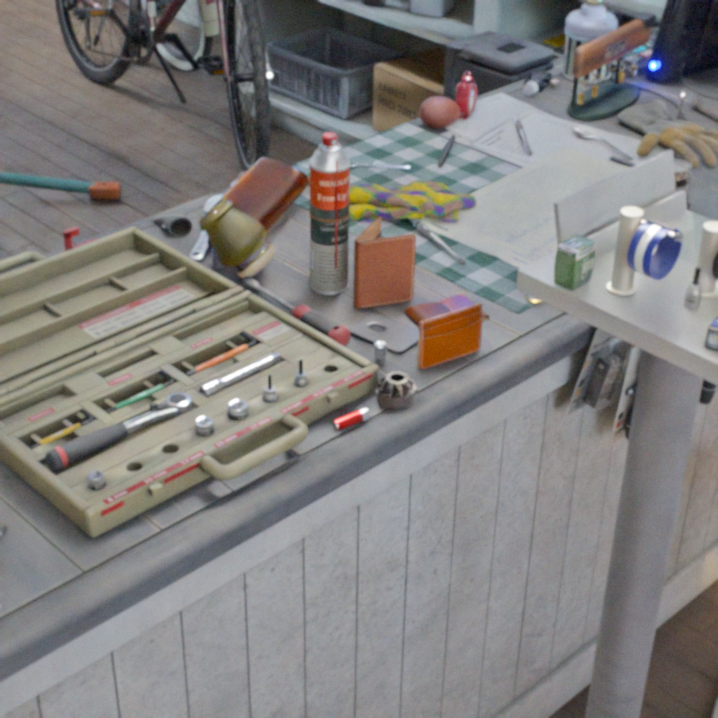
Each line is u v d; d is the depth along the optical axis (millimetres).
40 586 1369
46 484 1465
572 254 1445
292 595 1669
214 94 4917
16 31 5483
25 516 1465
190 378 1653
